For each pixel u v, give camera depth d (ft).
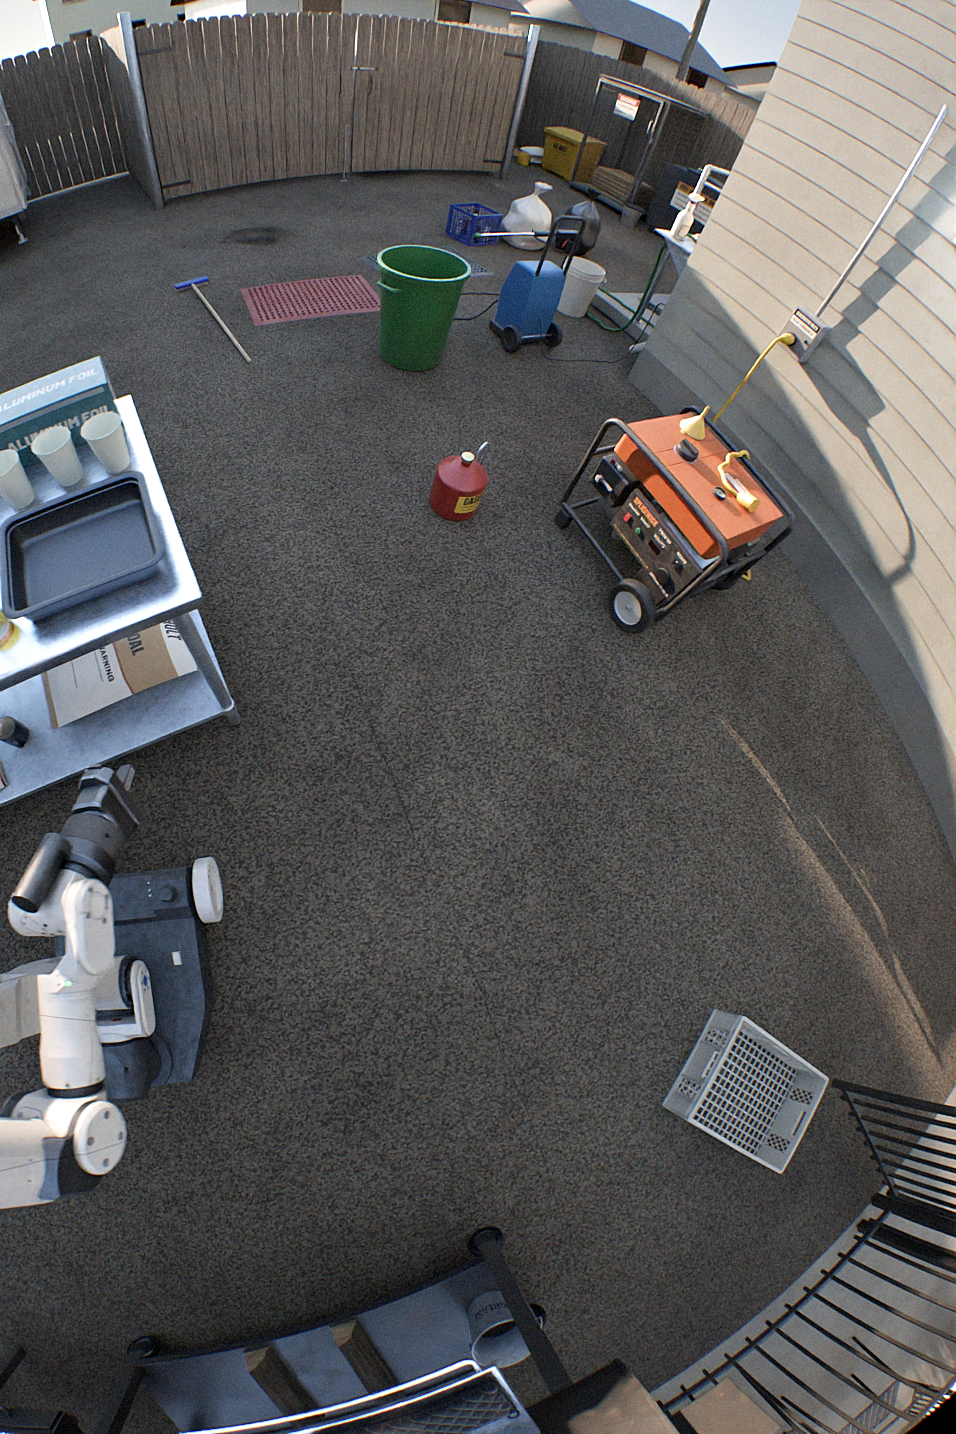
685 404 7.659
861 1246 2.541
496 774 5.511
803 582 6.819
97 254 10.571
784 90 2.737
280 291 9.286
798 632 6.417
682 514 4.964
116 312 9.106
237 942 4.792
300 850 5.164
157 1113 4.078
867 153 2.465
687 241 6.128
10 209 9.477
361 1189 3.840
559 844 5.222
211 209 11.753
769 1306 2.672
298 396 7.823
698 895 4.980
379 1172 3.916
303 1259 3.500
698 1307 2.894
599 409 8.089
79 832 1.878
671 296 6.708
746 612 6.496
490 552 6.654
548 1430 1.113
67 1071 1.377
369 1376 2.438
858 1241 2.629
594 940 4.825
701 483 4.821
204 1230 3.591
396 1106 4.193
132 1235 3.501
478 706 5.809
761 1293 2.805
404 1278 3.410
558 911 4.949
